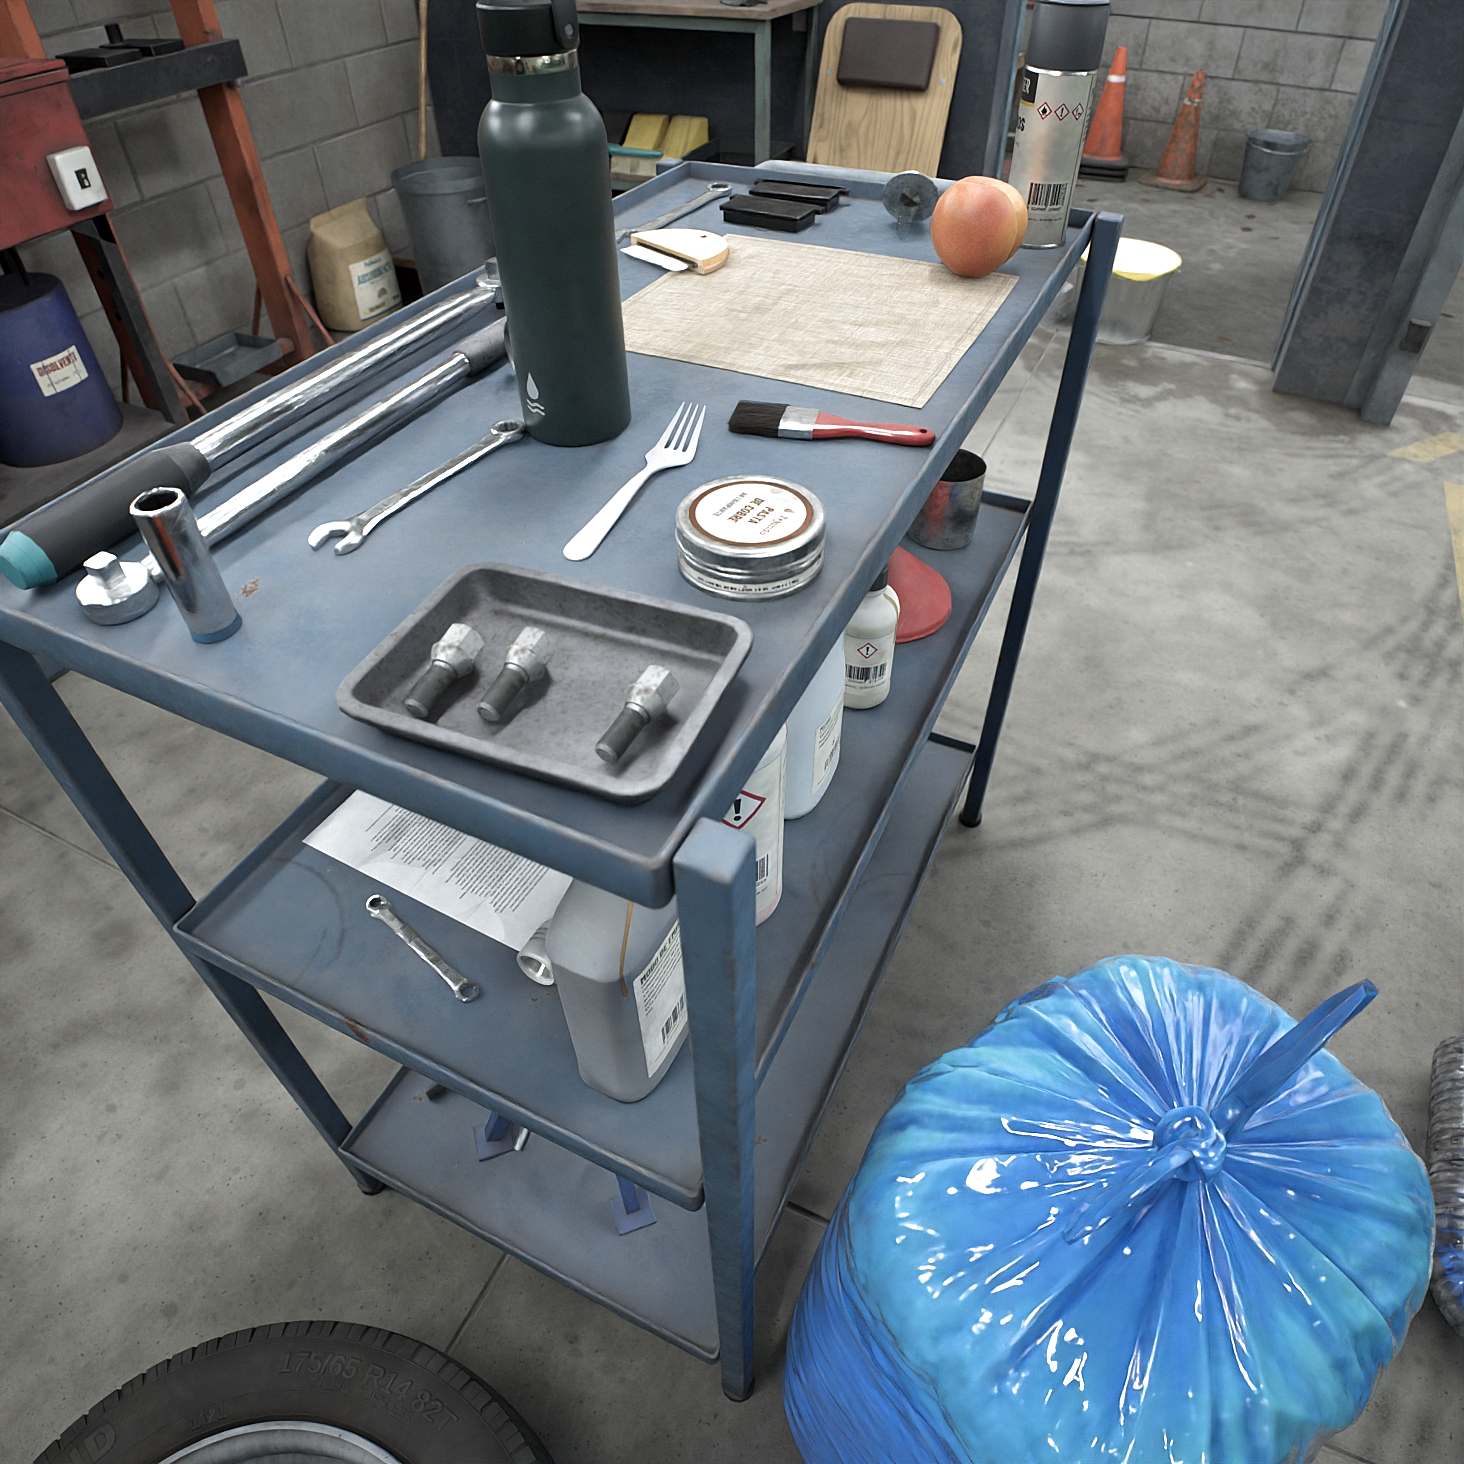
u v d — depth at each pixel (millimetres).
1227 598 1961
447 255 2764
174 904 728
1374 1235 588
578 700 444
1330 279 2433
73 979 1339
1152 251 2856
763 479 530
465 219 2709
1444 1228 1004
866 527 548
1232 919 1397
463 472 599
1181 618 1914
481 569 485
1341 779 1594
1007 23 2419
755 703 443
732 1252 639
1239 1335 538
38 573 501
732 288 822
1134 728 1688
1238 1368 532
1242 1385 527
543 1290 1053
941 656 979
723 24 2350
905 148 2562
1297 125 4028
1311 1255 563
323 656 471
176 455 560
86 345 2060
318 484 592
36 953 1370
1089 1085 648
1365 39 3737
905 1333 601
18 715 582
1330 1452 928
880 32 2457
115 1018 1295
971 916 1408
